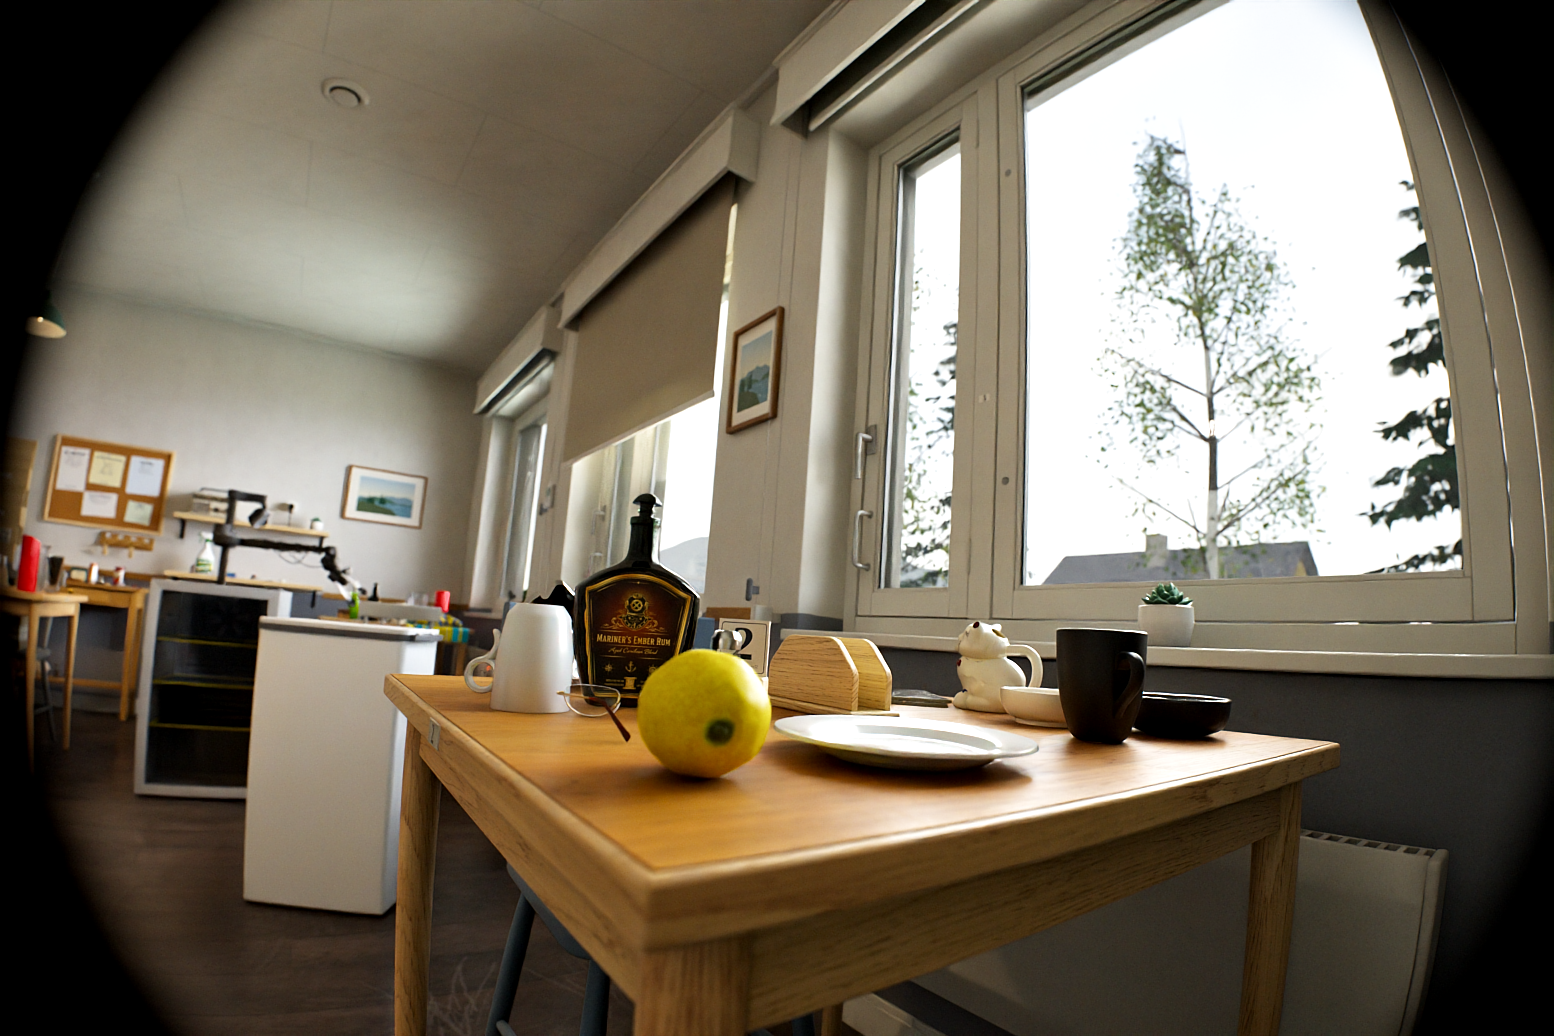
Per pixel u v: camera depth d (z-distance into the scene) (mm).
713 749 356
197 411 4172
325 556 3700
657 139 2608
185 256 3471
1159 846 513
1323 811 818
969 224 1666
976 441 1563
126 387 3906
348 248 3459
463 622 4940
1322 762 654
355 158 2711
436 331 4540
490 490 4958
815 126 1920
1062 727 763
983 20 1519
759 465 1997
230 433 4292
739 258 2261
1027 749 453
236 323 4326
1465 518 845
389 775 1746
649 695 374
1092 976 933
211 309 4187
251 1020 1129
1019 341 1512
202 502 4085
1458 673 700
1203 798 476
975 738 535
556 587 761
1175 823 530
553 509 3519
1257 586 1063
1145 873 499
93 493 3763
